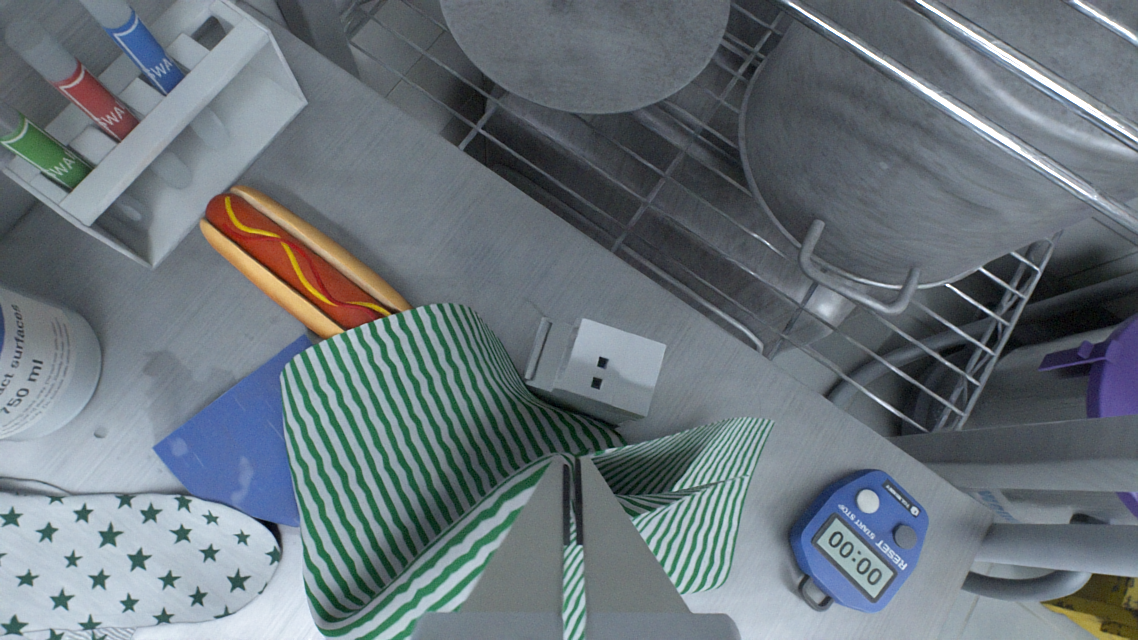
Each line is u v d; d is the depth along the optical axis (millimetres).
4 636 325
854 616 358
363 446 337
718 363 386
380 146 402
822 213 466
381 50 633
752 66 723
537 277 390
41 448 347
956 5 318
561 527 149
